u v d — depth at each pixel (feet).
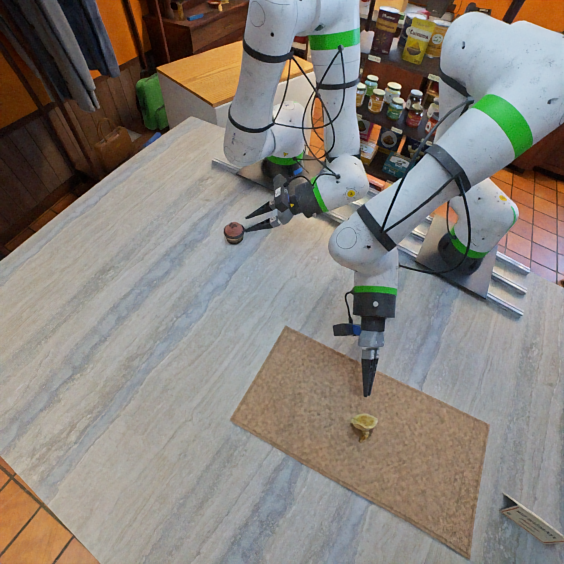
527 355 2.740
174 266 3.118
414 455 2.269
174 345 2.694
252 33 1.894
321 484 2.167
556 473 2.225
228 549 1.927
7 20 4.270
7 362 2.515
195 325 2.801
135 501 2.047
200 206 3.554
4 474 4.192
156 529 1.966
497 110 1.522
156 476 2.143
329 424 2.390
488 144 1.564
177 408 2.418
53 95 5.144
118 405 2.397
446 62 1.882
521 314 2.903
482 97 1.735
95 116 6.987
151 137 7.398
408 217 1.799
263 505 2.080
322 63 2.301
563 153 7.766
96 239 3.264
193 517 2.017
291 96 5.883
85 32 4.783
